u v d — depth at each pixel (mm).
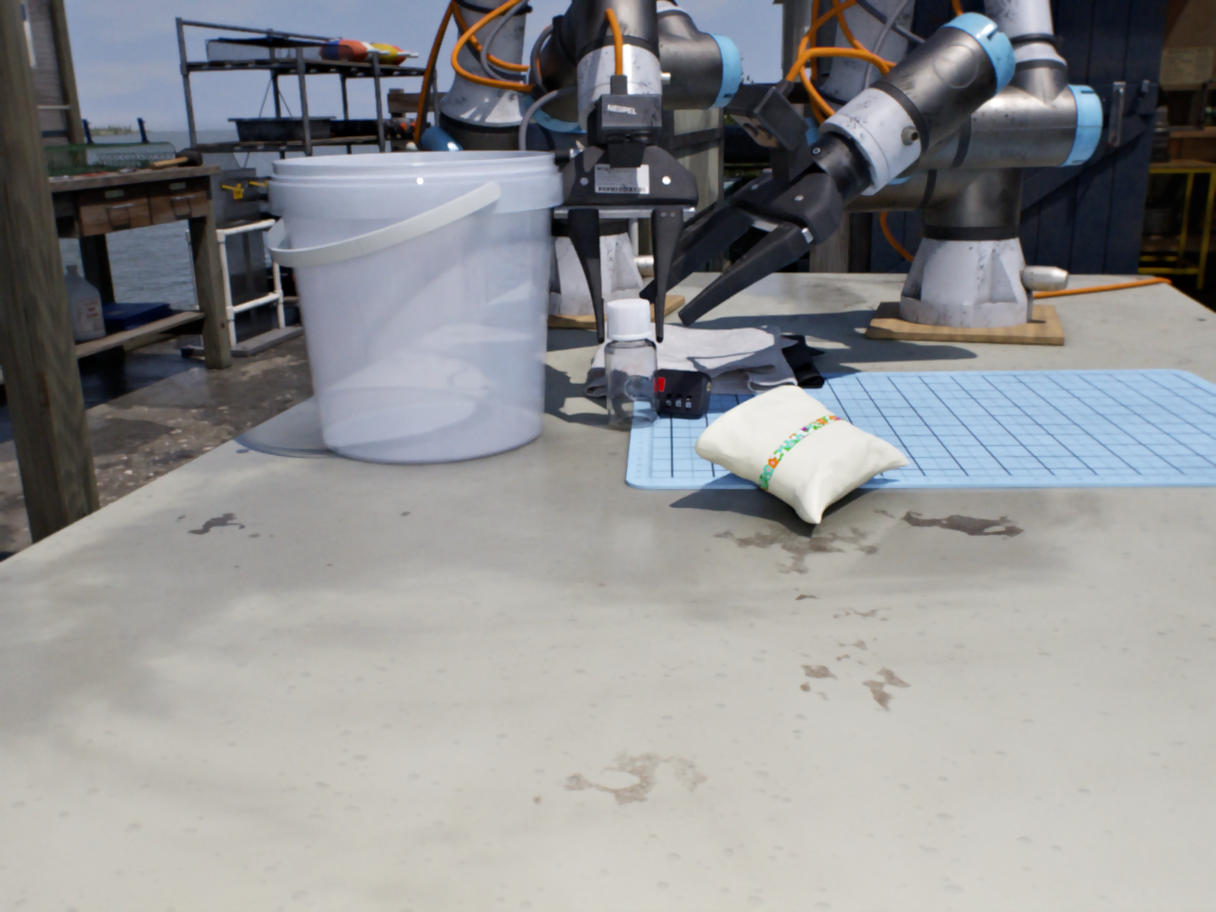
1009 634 496
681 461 739
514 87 952
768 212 824
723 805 379
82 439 1996
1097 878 340
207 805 386
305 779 400
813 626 508
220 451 794
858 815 372
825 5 5048
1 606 549
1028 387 907
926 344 1087
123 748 422
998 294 1116
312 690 462
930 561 576
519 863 353
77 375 1976
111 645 505
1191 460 717
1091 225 5029
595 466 741
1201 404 846
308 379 4941
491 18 1059
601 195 827
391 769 405
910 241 5207
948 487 684
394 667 479
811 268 5385
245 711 447
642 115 767
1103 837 359
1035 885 337
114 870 354
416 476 730
